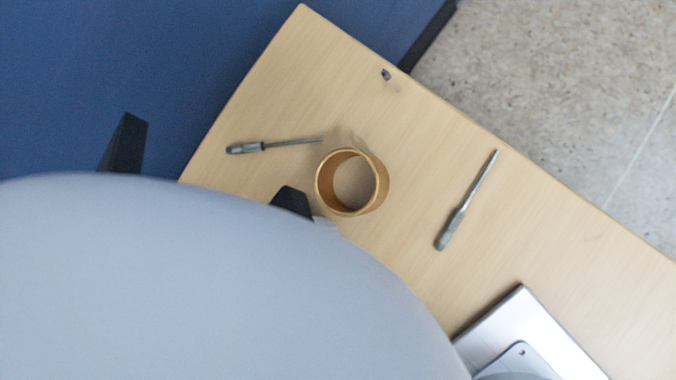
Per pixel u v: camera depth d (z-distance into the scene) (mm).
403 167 356
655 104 1089
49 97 273
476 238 345
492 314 322
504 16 1144
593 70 1111
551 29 1133
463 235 346
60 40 259
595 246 339
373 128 362
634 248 337
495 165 353
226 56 472
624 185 1063
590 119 1092
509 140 1095
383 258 346
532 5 1145
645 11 1128
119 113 361
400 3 829
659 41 1114
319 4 585
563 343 315
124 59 334
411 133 360
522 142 1093
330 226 335
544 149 1087
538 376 305
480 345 319
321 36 377
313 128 365
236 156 365
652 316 327
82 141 331
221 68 476
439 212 349
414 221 349
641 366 320
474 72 1125
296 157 362
